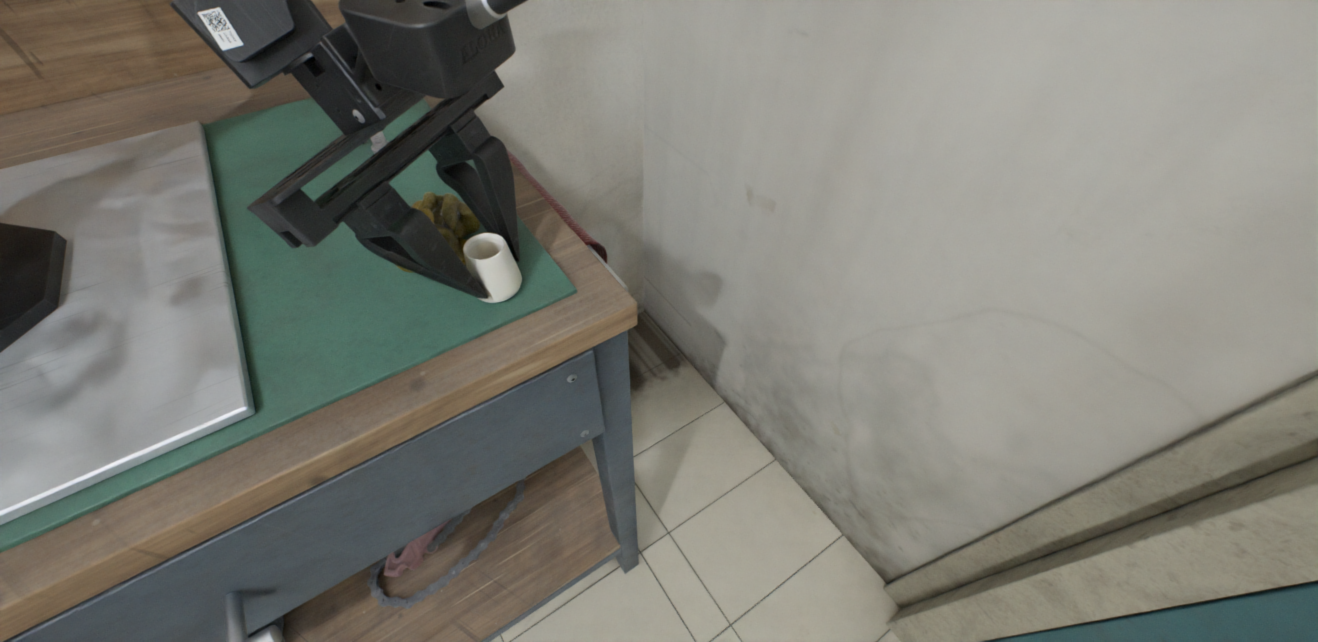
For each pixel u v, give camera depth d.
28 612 0.226
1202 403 0.419
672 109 0.878
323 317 0.318
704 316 1.137
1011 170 0.462
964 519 0.720
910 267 0.605
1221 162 0.347
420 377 0.292
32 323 0.302
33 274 0.320
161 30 0.524
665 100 0.884
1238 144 0.337
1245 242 0.355
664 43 0.814
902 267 0.615
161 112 0.503
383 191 0.237
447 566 0.802
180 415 0.263
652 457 1.162
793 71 0.621
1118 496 0.501
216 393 0.271
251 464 0.259
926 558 0.839
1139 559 0.465
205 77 0.554
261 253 0.358
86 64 0.511
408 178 0.416
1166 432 0.451
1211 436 0.412
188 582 0.274
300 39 0.209
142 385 0.275
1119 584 0.494
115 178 0.405
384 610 0.763
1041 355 0.517
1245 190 0.344
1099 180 0.410
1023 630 0.637
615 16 0.803
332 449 0.264
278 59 0.209
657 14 0.795
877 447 0.816
